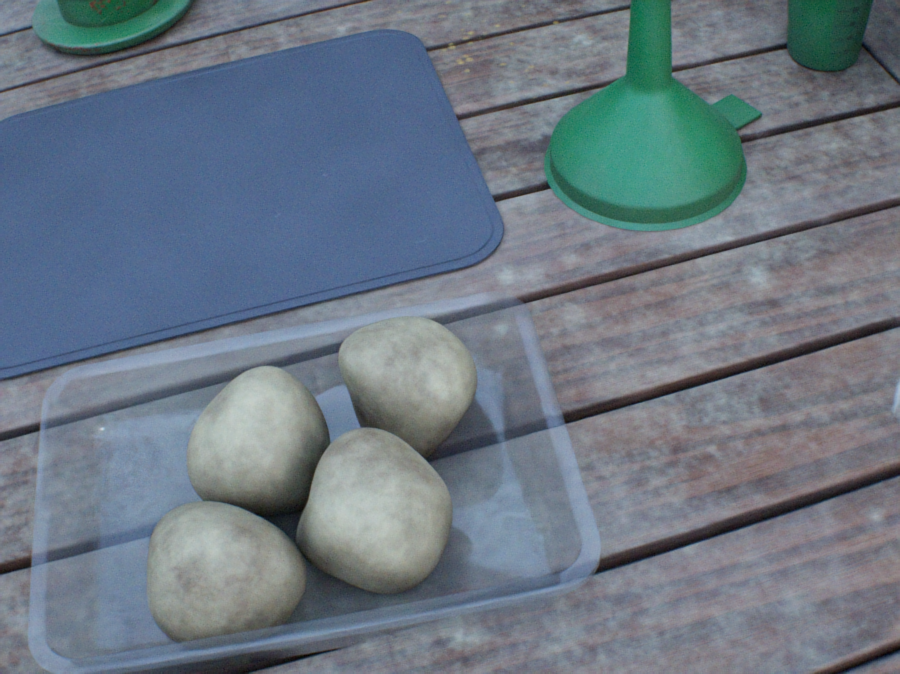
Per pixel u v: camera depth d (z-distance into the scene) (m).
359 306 0.548
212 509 0.413
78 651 0.433
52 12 0.745
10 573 0.460
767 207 0.573
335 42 0.701
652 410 0.492
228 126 0.651
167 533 0.404
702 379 0.508
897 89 0.634
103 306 0.559
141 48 0.725
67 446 0.504
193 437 0.450
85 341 0.544
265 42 0.714
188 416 0.510
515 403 0.501
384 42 0.697
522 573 0.443
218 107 0.665
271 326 0.544
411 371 0.446
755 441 0.476
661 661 0.412
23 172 0.640
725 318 0.525
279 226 0.588
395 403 0.447
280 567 0.405
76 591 0.452
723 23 0.690
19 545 0.469
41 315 0.558
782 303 0.528
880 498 0.451
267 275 0.564
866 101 0.628
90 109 0.677
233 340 0.540
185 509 0.416
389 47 0.692
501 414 0.497
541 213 0.583
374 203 0.594
